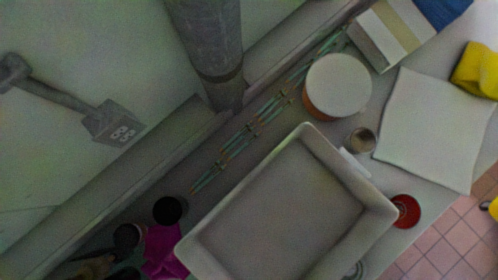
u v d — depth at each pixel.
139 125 0.592
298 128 0.756
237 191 0.810
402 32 0.833
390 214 0.722
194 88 0.774
